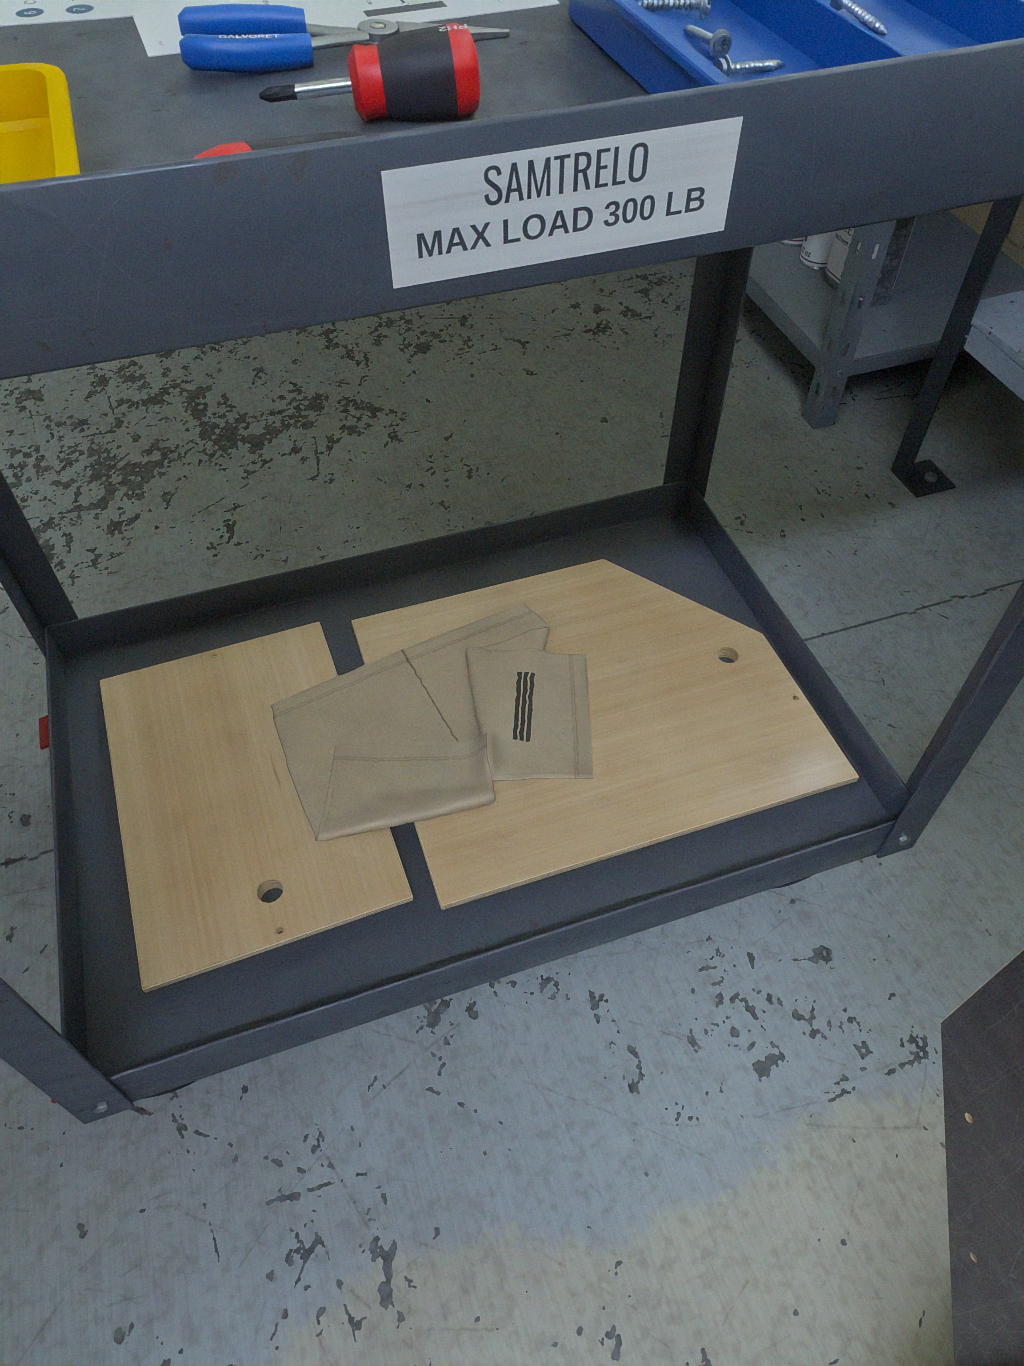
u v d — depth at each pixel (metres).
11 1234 0.854
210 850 0.913
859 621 1.310
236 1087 0.929
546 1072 0.937
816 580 1.359
